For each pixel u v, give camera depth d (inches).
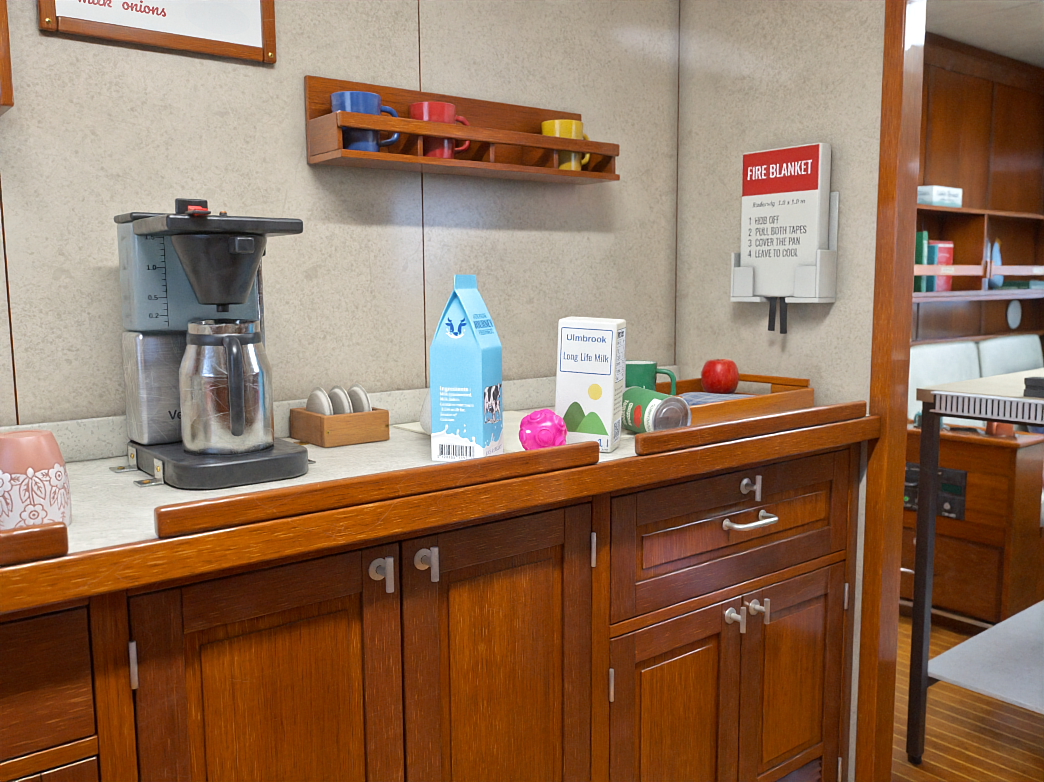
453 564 47.06
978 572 115.39
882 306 67.16
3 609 32.87
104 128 52.37
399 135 61.72
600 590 53.81
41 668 35.37
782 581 65.14
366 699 44.59
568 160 68.76
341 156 56.32
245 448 47.03
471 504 45.35
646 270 80.42
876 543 69.11
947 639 117.11
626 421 58.94
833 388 71.16
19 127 49.74
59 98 50.81
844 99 68.44
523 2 69.63
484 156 64.17
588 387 53.73
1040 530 116.71
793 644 66.77
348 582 43.36
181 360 50.30
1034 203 159.43
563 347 53.90
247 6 56.43
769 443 59.86
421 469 43.48
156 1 53.15
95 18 51.26
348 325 63.04
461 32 66.48
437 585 46.58
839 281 70.00
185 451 47.73
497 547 48.74
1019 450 110.92
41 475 37.30
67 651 35.90
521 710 51.01
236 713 40.61
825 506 67.88
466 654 48.26
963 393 80.06
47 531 33.57
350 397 59.84
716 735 62.33
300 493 39.65
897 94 64.96
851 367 69.80
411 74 64.27
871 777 71.09
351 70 61.44
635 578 55.91
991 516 113.55
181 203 49.84
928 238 138.67
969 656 89.80
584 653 53.47
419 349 66.75
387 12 62.69
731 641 62.00
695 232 80.63
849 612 70.84
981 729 93.72
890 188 65.94
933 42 134.17
